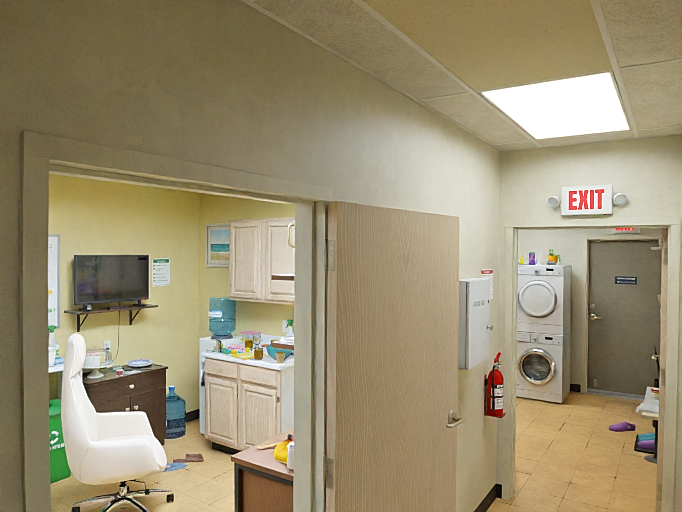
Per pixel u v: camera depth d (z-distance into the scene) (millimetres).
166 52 1305
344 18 1650
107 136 1172
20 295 1015
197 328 5566
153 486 3931
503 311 3784
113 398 4318
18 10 1002
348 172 2041
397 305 2177
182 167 1340
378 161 2244
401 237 2196
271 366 4183
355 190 2086
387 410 2127
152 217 5069
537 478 4122
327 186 1919
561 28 1698
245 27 1545
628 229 6345
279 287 4539
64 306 4333
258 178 1585
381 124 2264
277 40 1670
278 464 2241
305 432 1922
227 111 1488
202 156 1412
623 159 3345
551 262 6322
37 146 1029
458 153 3065
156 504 3649
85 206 4482
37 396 1034
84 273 4338
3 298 989
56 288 4259
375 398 2057
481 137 3357
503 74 2155
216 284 5439
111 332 4706
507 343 3756
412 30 1734
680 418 3169
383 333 2097
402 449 2224
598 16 1600
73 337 3264
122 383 4390
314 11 1602
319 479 1907
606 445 4827
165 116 1306
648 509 3591
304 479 1925
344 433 1902
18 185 1011
